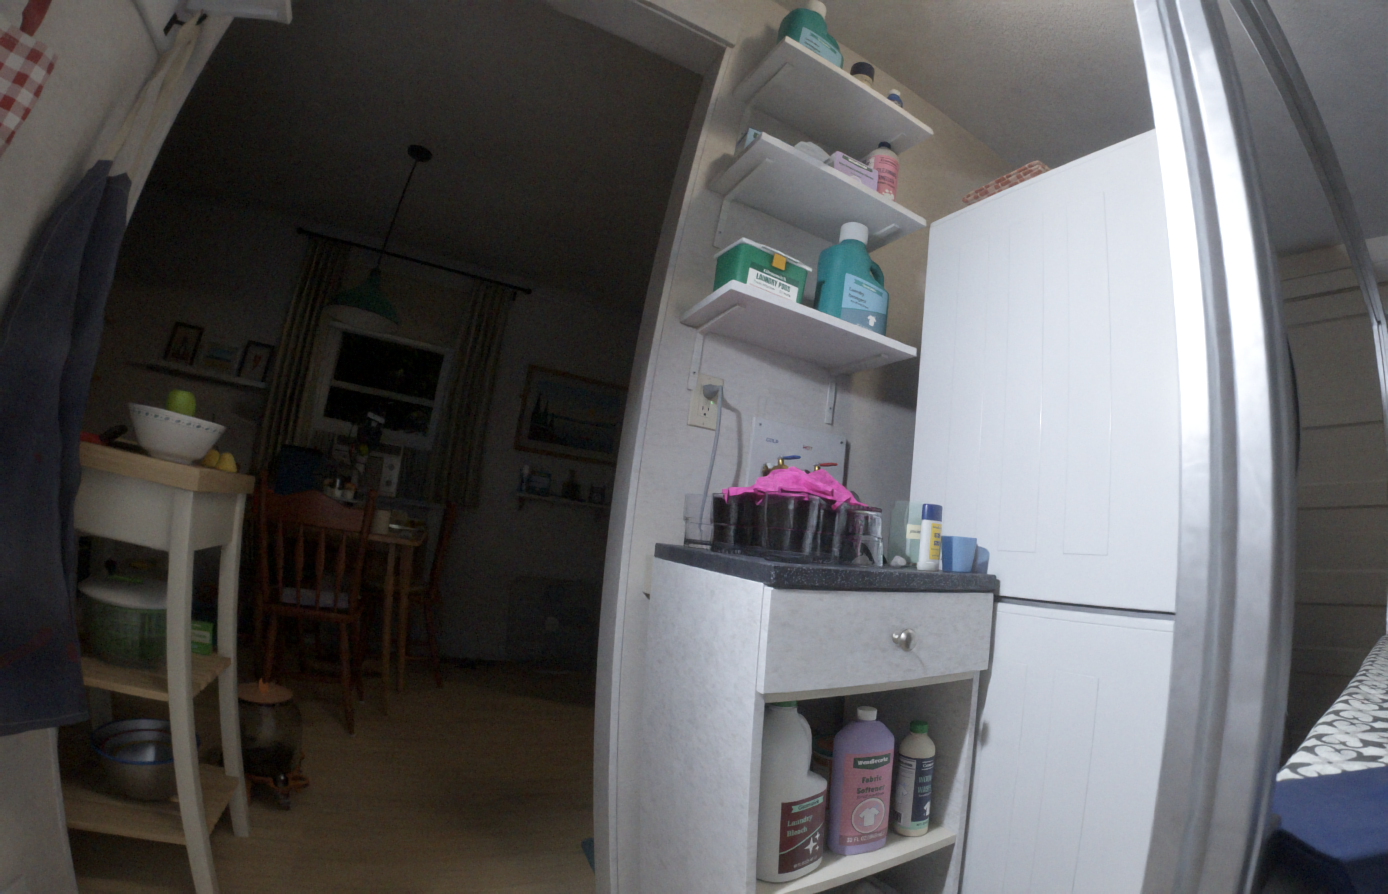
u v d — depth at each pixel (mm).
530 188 2293
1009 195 1186
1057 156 1984
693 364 1188
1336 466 2112
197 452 670
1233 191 219
